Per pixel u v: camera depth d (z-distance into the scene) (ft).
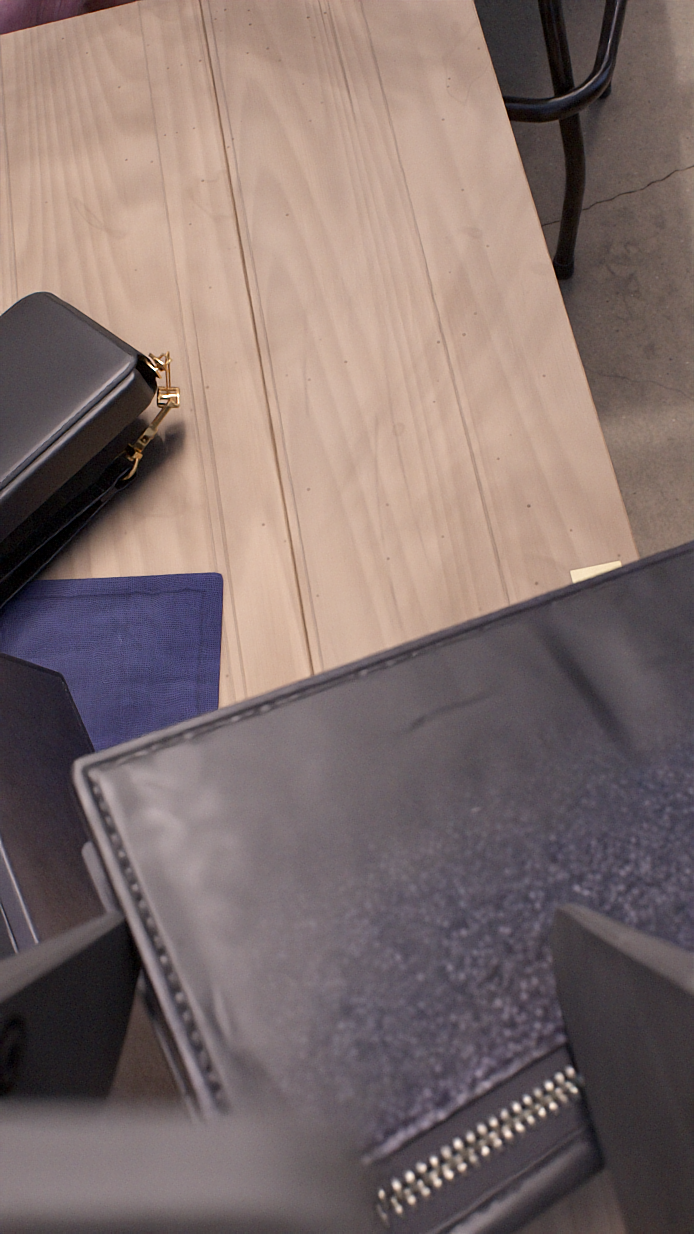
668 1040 0.325
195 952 0.451
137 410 1.314
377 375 1.410
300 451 1.386
